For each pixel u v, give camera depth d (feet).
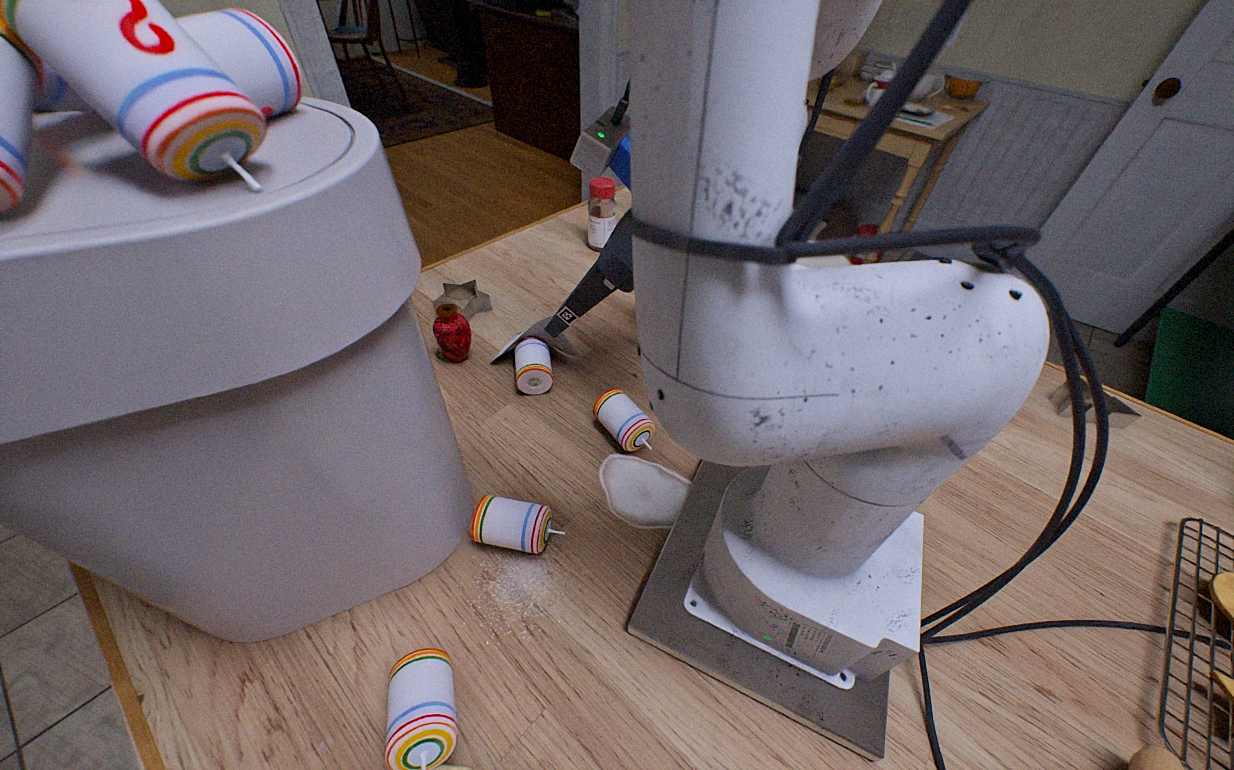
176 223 0.516
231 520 0.840
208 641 1.136
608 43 6.601
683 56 0.385
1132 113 5.992
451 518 1.249
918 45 0.351
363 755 1.004
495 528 1.257
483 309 2.068
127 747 3.306
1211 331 6.318
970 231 0.403
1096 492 1.590
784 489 0.922
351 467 0.889
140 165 0.611
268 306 0.604
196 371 0.605
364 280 0.697
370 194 0.680
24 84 0.500
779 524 0.968
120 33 0.472
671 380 0.544
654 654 1.171
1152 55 6.036
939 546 1.419
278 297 0.607
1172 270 6.629
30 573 4.067
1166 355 5.893
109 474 0.684
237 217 0.537
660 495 1.483
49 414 0.563
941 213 8.421
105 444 0.652
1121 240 6.747
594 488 1.490
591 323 2.065
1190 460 1.712
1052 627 1.272
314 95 4.430
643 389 1.804
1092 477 0.819
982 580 1.352
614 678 1.130
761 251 0.411
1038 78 6.799
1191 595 1.357
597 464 1.554
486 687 1.103
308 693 1.075
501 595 1.248
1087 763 1.067
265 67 0.681
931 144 6.137
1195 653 1.198
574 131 10.431
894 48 7.687
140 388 0.589
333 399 0.781
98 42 0.467
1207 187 6.025
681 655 1.138
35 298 0.490
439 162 10.562
